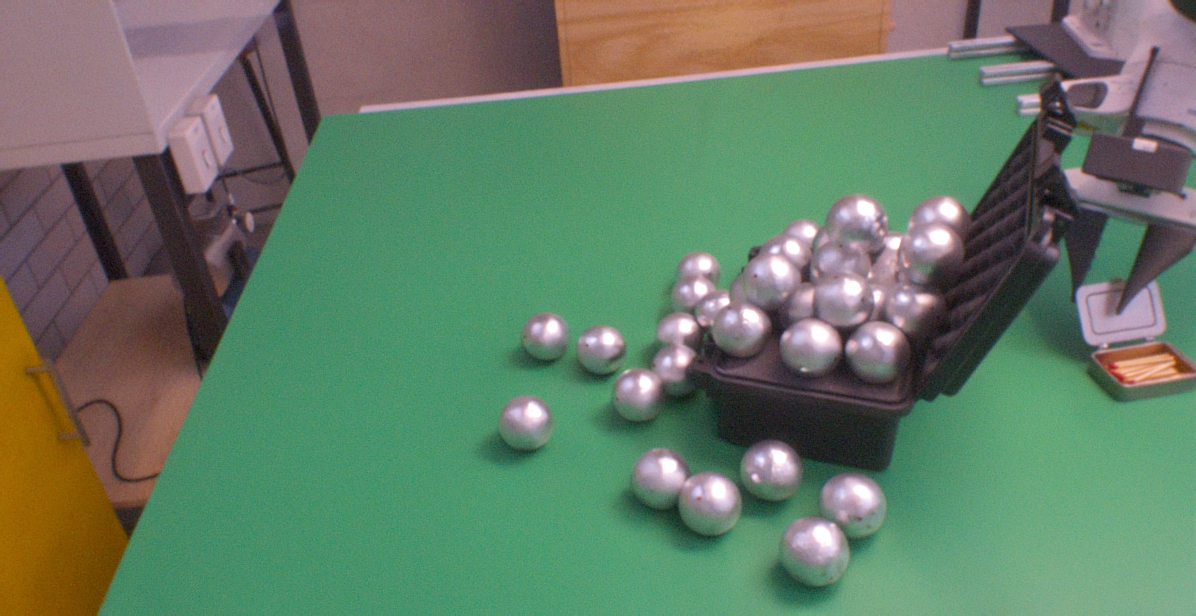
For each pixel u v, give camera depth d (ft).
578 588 2.053
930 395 2.059
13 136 4.199
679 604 1.999
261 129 9.545
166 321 7.213
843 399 2.151
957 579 2.005
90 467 5.106
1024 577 1.997
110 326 7.213
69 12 3.937
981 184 3.490
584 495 2.286
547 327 2.679
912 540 2.101
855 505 2.037
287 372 2.811
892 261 2.380
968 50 4.585
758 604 1.985
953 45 4.563
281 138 7.545
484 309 3.023
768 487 2.150
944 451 2.329
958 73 4.437
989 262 2.088
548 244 3.354
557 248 3.325
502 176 3.864
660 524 2.190
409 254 3.364
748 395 2.274
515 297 3.070
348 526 2.262
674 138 4.062
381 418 2.595
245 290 3.233
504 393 2.646
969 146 3.768
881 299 2.262
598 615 1.991
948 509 2.170
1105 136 2.341
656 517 2.209
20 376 4.551
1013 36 4.595
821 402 2.172
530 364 2.753
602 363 2.607
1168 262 2.467
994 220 2.286
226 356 2.906
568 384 2.659
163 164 4.393
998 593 1.968
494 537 2.195
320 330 2.989
